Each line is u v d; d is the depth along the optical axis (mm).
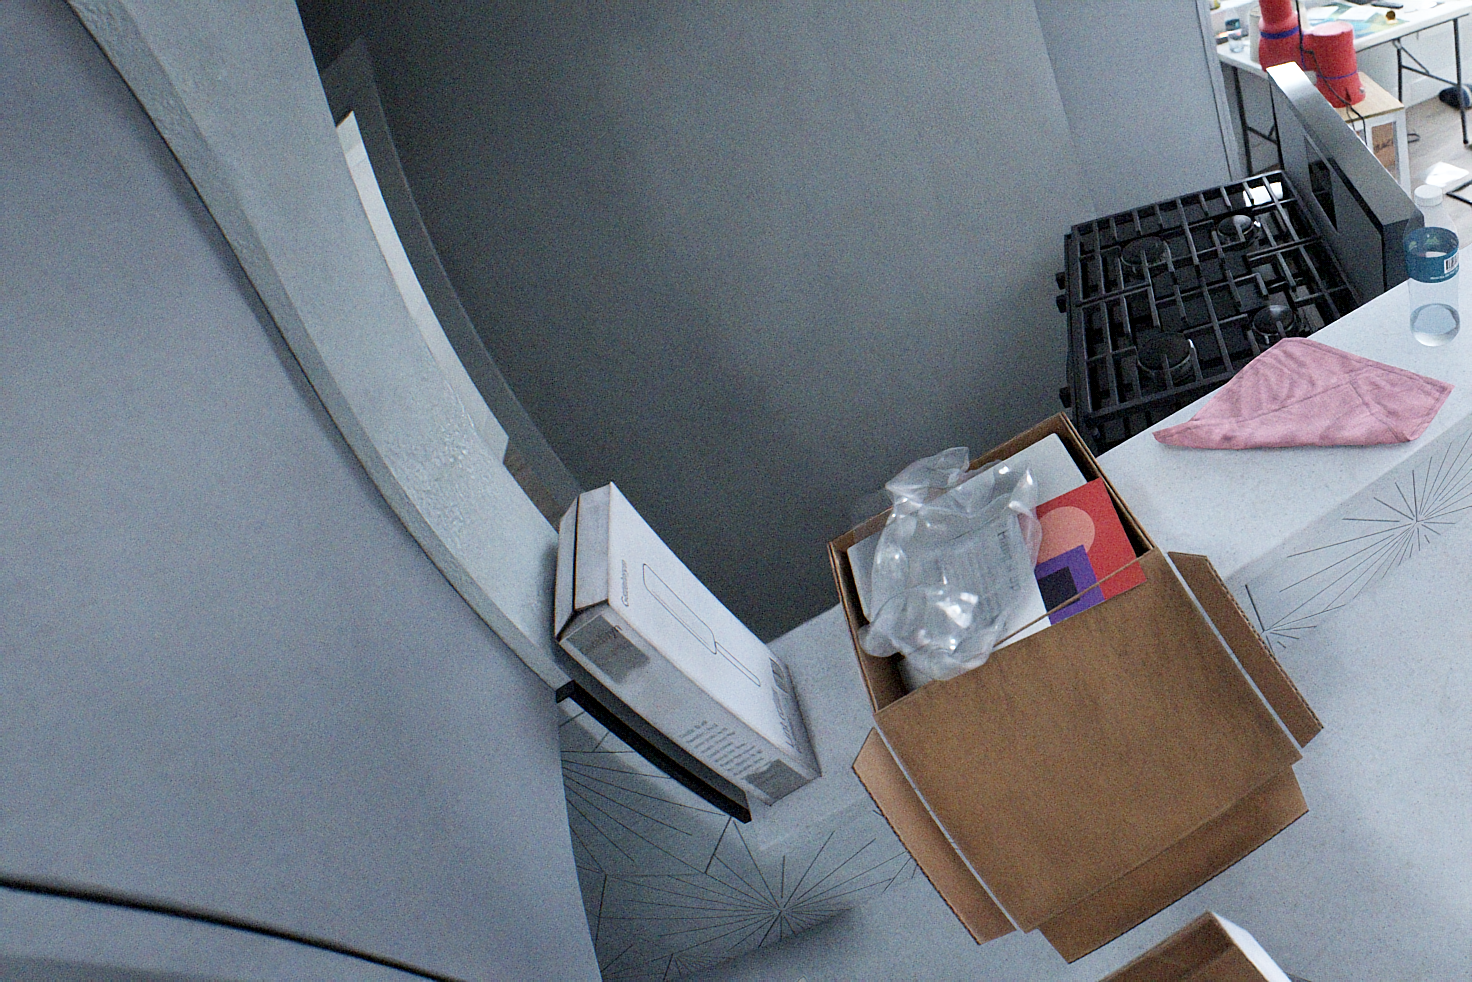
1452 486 993
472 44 730
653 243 1209
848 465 1728
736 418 1476
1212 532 765
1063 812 535
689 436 1401
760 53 1231
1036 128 1719
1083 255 1617
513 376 1019
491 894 116
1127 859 533
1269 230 1620
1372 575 968
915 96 1497
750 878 501
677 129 1166
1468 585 968
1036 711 564
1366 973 597
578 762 339
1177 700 602
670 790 415
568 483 1172
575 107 980
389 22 513
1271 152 3897
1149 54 2177
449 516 259
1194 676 615
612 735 365
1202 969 374
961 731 537
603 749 359
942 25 1468
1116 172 2282
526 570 346
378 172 589
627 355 1235
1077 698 579
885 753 500
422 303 1971
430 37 628
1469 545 1017
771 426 1547
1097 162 2226
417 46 604
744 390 1470
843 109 1401
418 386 262
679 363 1334
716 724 444
